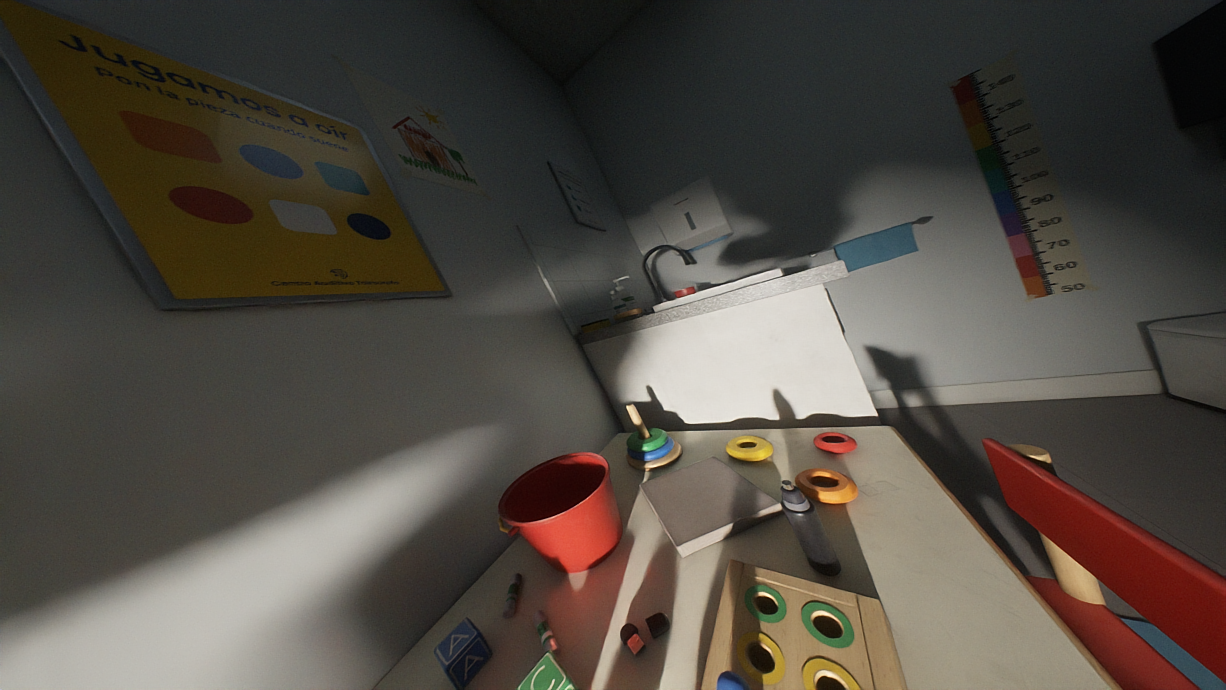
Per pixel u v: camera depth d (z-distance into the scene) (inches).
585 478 19.17
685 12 46.97
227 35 16.69
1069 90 32.77
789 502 10.77
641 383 30.34
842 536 12.33
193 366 11.74
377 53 24.93
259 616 10.94
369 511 14.37
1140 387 36.54
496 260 27.53
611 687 9.46
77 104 11.44
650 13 49.25
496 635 12.36
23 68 10.78
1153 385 36.01
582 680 9.88
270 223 14.86
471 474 18.85
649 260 63.05
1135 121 31.46
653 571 13.26
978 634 8.26
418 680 11.44
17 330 9.31
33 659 7.96
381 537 14.39
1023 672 7.36
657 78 51.72
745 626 9.30
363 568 13.53
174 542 10.13
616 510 15.98
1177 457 27.64
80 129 11.29
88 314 10.36
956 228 40.13
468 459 19.03
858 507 13.52
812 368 22.12
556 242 36.46
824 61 41.22
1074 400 39.09
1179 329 31.20
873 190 42.91
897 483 14.23
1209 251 31.74
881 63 38.76
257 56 17.53
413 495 16.02
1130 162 32.35
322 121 18.73
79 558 8.86
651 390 30.00
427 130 26.28
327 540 12.95
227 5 17.22
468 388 20.77
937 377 46.01
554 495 18.91
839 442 18.71
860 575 10.64
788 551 12.36
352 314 16.74
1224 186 30.23
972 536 10.87
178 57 14.31
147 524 9.87
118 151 11.83
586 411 30.20
